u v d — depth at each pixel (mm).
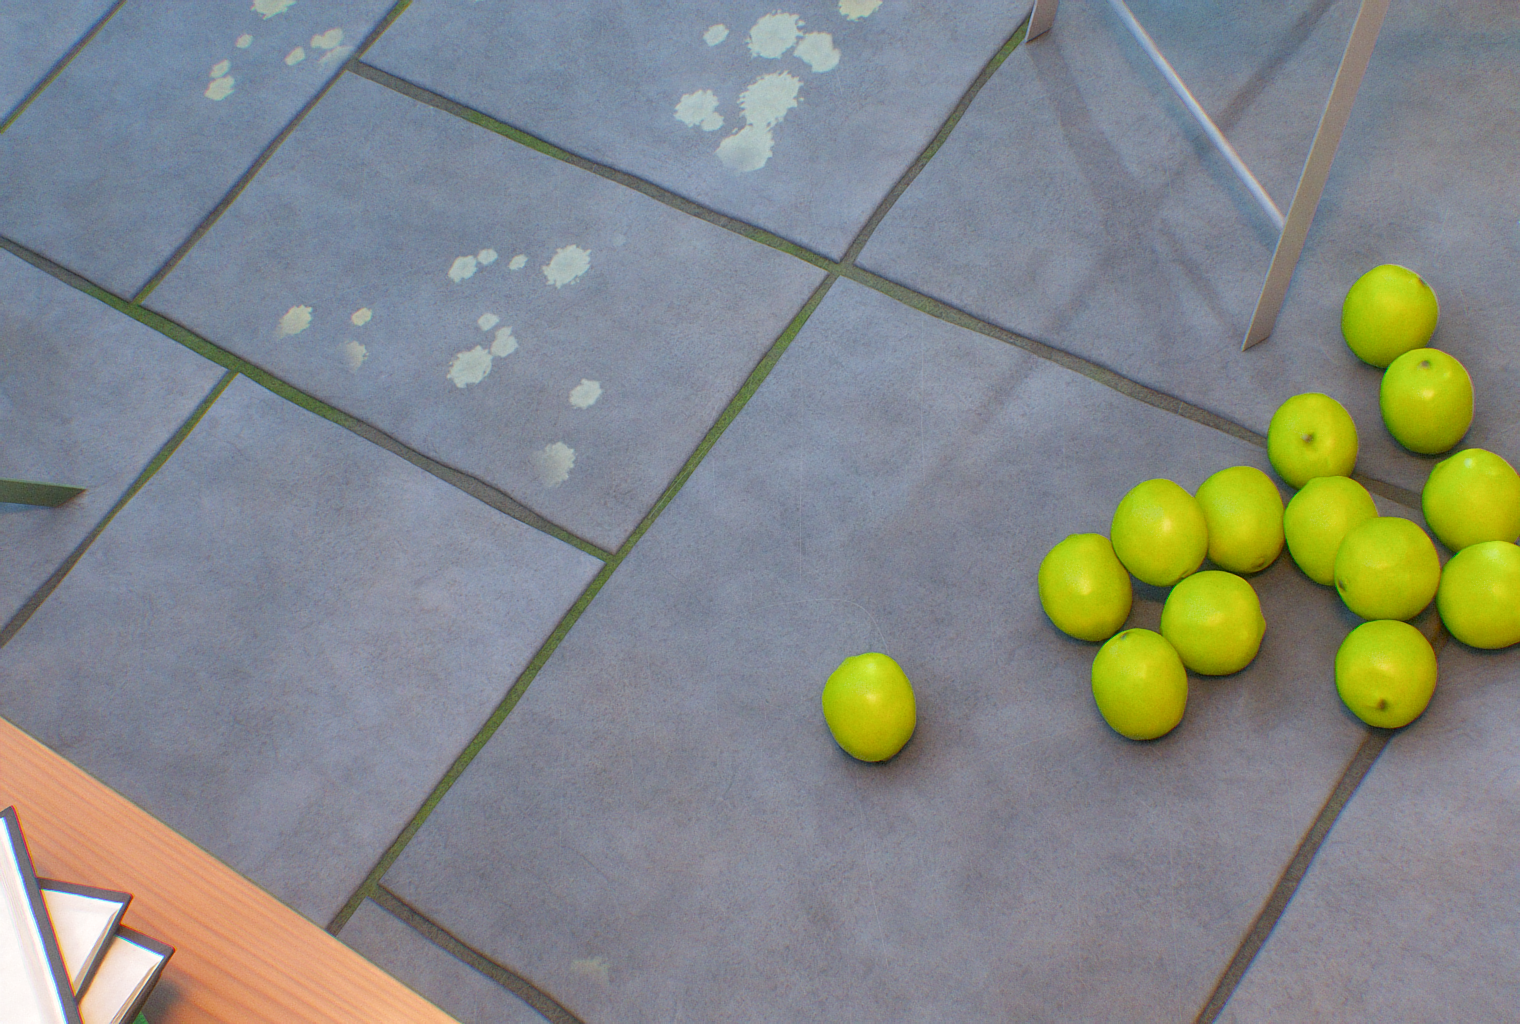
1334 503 2004
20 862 1157
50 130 2796
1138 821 1980
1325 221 2248
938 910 1985
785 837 2058
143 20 2856
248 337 2540
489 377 2423
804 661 2145
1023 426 2217
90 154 2756
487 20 2701
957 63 2477
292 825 2200
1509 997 1827
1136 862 1962
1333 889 1906
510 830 2136
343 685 2268
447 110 2649
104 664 2357
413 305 2501
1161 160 2339
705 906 2044
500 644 2245
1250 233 2264
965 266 2334
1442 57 2313
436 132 2628
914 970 1963
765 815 2074
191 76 2782
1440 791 1926
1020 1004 1924
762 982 1993
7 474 2528
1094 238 2310
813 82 2517
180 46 2815
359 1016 1150
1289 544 2029
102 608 2396
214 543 2402
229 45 2793
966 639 2113
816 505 2233
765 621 2179
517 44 2667
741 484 2268
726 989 1999
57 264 2680
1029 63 2451
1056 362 2251
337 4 2781
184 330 2577
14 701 2364
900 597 2154
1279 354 2184
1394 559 1943
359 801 2194
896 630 2137
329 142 2663
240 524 2406
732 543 2235
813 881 2029
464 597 2285
